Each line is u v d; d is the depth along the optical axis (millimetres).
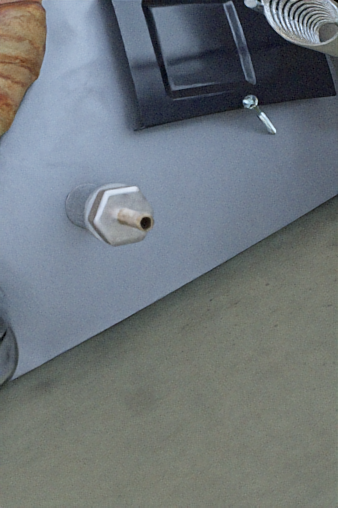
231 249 260
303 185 275
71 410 205
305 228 304
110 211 158
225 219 254
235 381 182
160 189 232
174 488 136
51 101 197
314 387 157
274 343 196
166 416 177
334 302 205
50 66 193
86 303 228
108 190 156
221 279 281
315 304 211
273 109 253
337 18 165
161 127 225
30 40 154
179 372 204
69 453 173
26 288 212
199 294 274
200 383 190
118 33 203
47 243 212
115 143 216
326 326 190
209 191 245
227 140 243
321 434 132
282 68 225
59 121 202
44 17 158
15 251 206
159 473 146
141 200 162
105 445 172
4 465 176
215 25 205
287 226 320
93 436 180
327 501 99
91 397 211
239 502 119
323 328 190
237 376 185
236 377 184
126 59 208
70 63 197
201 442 155
